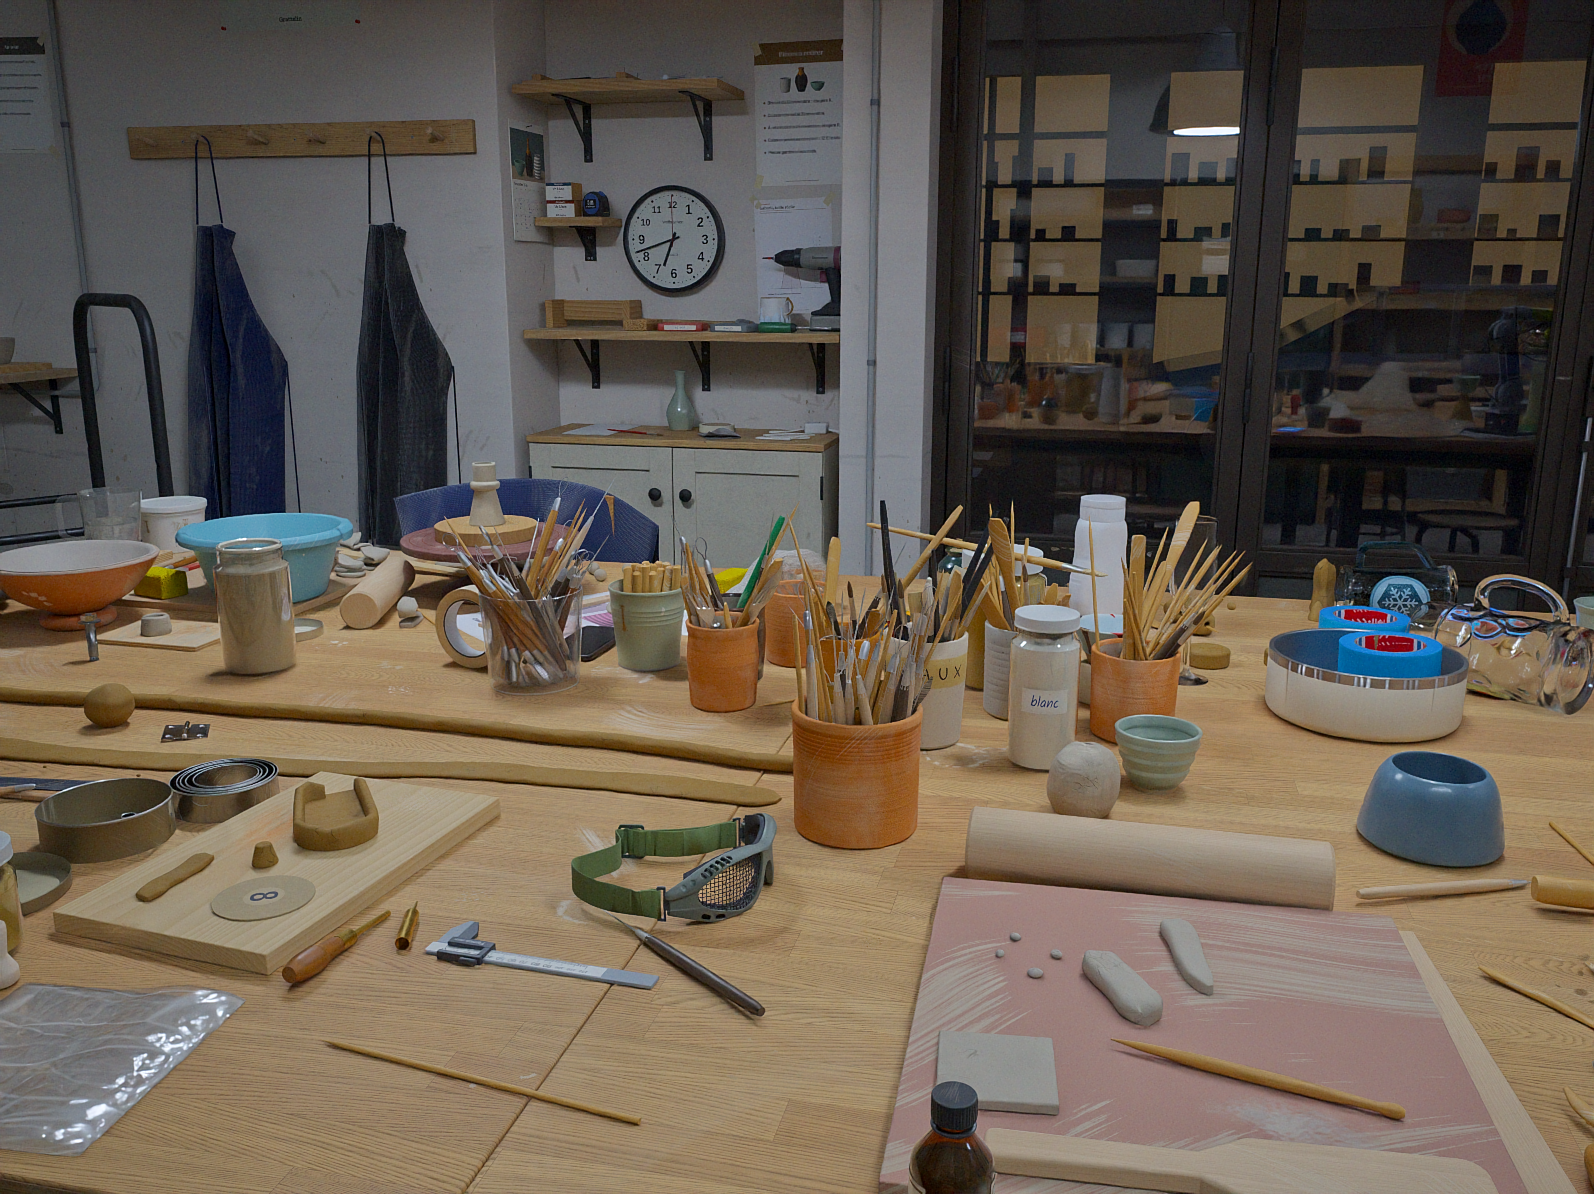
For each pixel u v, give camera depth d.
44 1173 0.791
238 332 3.543
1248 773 1.429
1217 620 2.058
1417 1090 0.842
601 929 1.086
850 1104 0.859
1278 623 2.041
